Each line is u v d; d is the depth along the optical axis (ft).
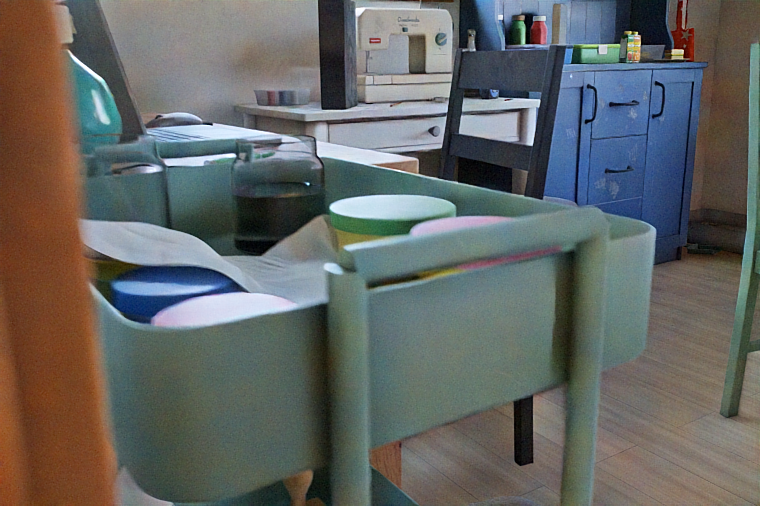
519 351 1.184
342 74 6.678
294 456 0.987
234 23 7.664
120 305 1.219
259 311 1.105
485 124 7.769
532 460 5.382
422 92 7.973
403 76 7.799
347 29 6.724
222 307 1.125
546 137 4.787
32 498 0.453
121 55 7.127
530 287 1.167
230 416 0.921
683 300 8.928
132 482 2.125
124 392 0.935
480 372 1.145
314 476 2.721
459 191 1.855
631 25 10.738
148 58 7.269
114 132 2.803
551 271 1.186
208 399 0.903
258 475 0.962
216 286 1.231
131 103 3.457
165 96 7.435
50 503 0.460
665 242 10.292
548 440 5.712
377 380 1.037
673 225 10.354
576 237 1.129
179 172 2.216
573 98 8.772
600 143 9.151
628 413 6.126
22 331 0.430
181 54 7.435
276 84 8.057
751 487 5.056
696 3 11.606
